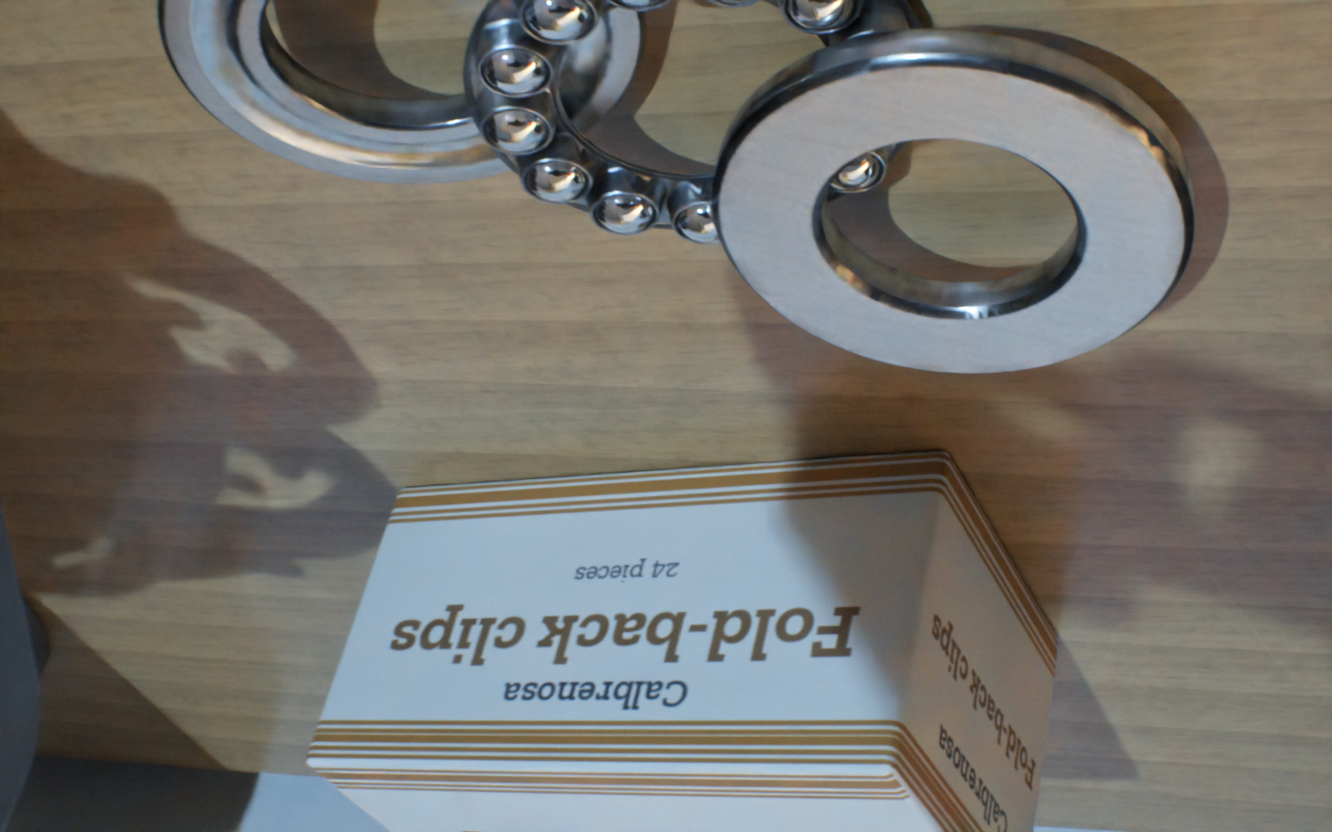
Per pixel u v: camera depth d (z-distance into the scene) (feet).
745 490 0.841
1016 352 0.672
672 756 0.776
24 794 1.421
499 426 0.874
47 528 1.069
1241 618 0.870
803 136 0.603
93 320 0.875
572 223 0.740
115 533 1.055
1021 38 0.610
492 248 0.764
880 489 0.810
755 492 0.838
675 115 0.676
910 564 0.781
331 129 0.659
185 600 1.108
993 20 0.607
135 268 0.832
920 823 0.763
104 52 0.715
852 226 0.705
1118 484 0.804
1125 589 0.871
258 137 0.660
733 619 0.803
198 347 0.874
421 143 0.668
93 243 0.823
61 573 1.116
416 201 0.749
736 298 0.756
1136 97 0.582
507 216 0.745
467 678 0.847
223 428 0.931
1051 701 0.976
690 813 0.806
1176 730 0.973
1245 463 0.772
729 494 0.844
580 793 0.815
